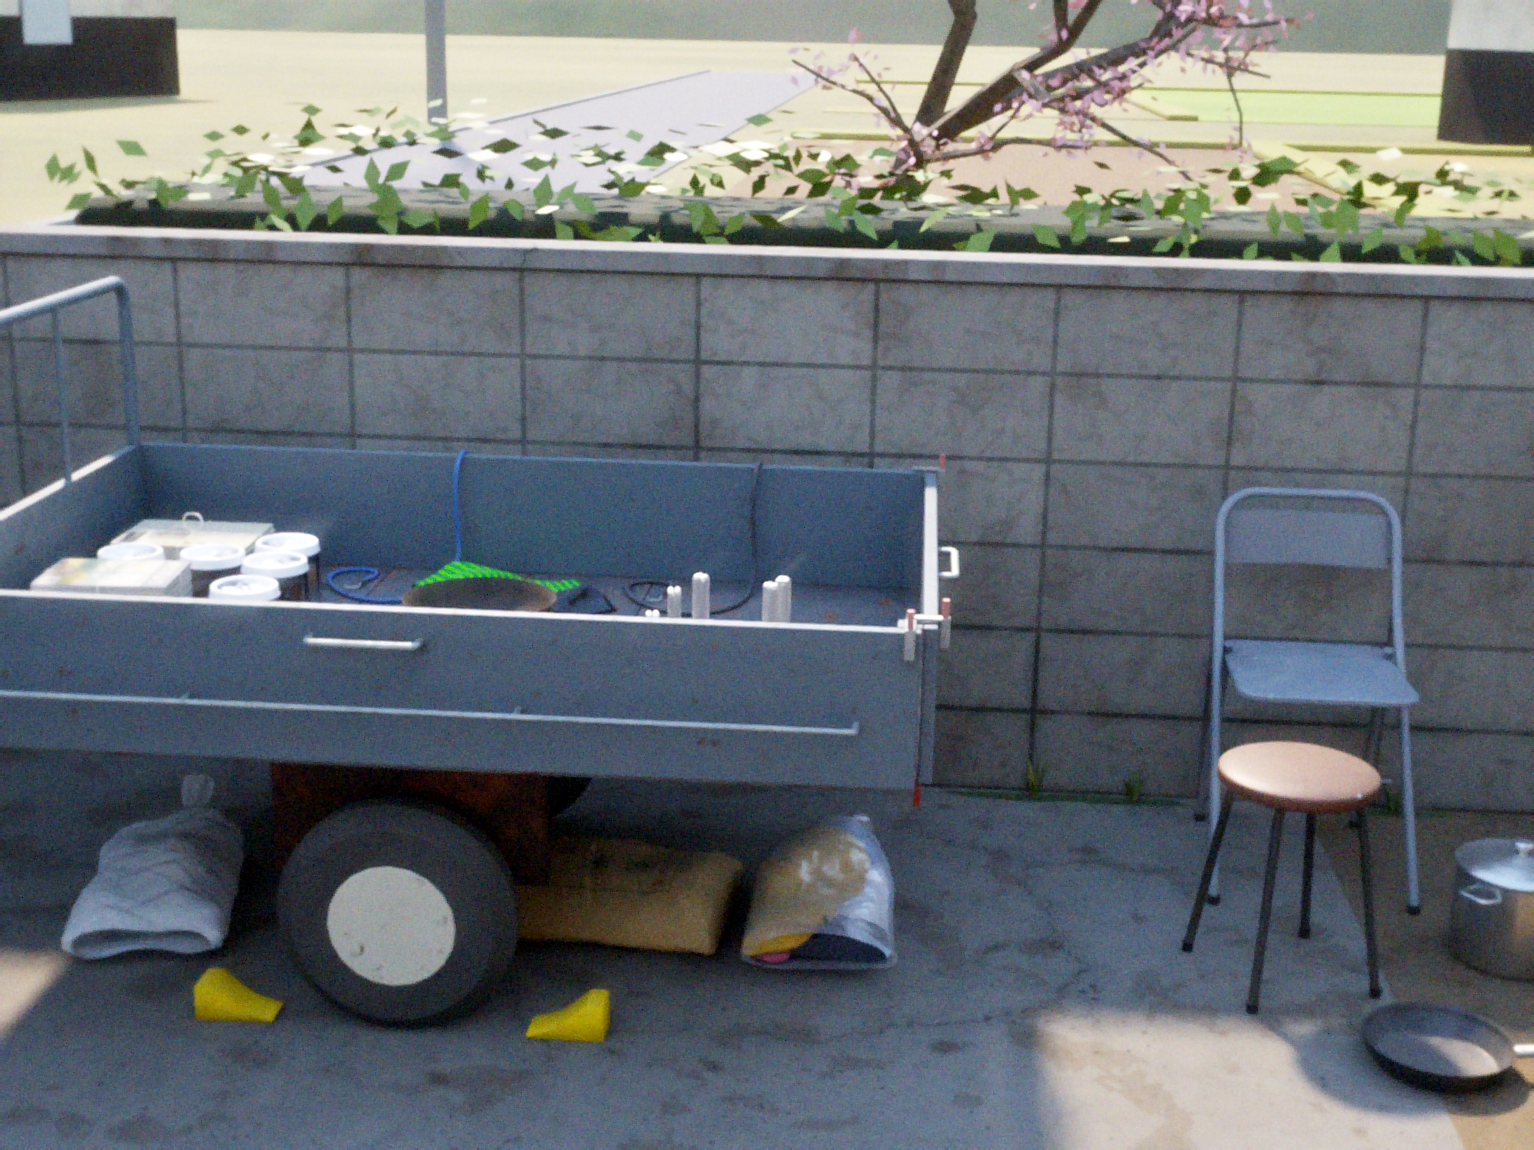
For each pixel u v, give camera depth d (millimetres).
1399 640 4240
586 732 3232
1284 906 4109
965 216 5202
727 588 4293
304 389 4559
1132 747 4645
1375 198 5239
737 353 4460
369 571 4350
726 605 4170
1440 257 4940
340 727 3262
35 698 3242
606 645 3188
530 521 4344
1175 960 3862
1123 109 6217
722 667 3184
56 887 4075
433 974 3471
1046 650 4596
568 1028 3502
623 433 4531
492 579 4013
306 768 3529
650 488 4303
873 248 5038
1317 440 4416
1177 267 4322
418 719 3248
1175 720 4619
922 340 4421
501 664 3211
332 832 3428
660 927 3788
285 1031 3523
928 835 4428
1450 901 4150
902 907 4067
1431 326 4329
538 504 4332
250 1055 3440
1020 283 4358
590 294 4449
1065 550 4528
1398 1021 3599
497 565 4377
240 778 4668
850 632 3151
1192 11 7674
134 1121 3230
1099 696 4617
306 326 4518
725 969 3787
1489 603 4487
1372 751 4393
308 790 3541
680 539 4329
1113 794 4680
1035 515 4511
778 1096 3346
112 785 4610
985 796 4655
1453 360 4346
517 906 3482
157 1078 3360
